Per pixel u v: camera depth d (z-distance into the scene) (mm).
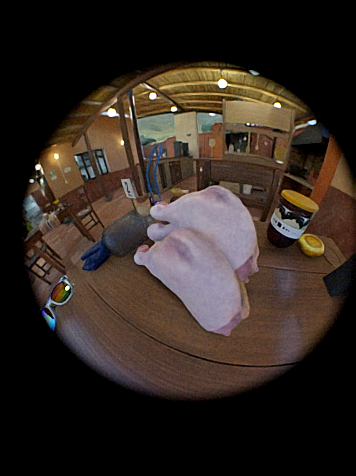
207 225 112
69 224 1966
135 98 1572
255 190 1926
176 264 93
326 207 763
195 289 78
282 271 150
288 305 101
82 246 1226
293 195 135
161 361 67
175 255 95
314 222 1022
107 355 57
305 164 1569
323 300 79
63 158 1472
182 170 3498
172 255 97
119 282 155
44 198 2344
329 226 709
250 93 1046
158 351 77
